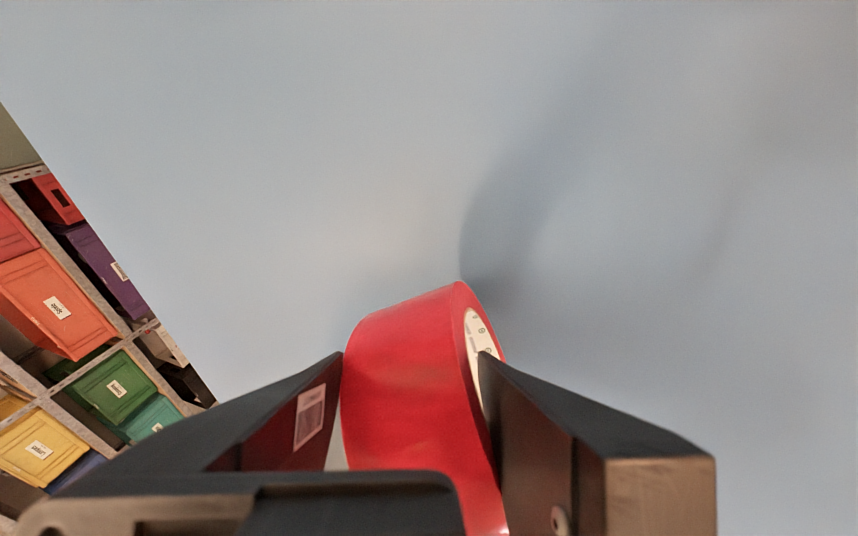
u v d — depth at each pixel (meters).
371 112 0.177
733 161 0.135
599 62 0.132
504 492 0.095
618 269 0.178
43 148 0.309
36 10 0.217
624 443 0.057
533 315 0.217
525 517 0.080
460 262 0.213
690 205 0.149
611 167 0.152
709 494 0.053
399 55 0.156
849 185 0.126
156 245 0.338
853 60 0.109
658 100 0.132
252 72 0.188
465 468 0.099
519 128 0.156
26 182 1.692
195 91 0.210
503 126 0.158
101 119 0.257
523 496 0.082
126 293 1.870
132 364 1.970
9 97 0.282
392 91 0.167
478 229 0.195
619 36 0.125
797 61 0.113
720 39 0.116
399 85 0.164
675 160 0.141
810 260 0.145
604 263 0.179
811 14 0.106
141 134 0.250
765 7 0.109
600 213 0.165
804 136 0.123
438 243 0.211
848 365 0.165
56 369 1.825
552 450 0.067
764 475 0.226
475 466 0.098
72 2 0.204
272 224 0.257
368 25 0.153
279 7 0.163
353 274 0.257
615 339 0.205
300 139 0.202
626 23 0.123
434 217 0.201
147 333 2.123
